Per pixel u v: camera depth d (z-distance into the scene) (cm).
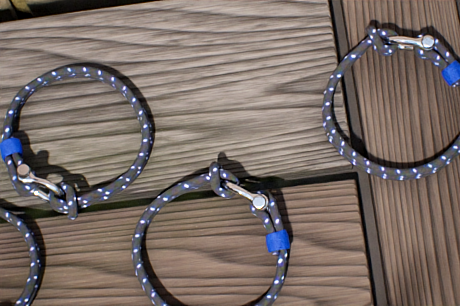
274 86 59.1
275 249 55.3
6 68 60.0
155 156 58.2
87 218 57.4
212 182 55.9
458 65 57.6
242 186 58.8
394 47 57.9
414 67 59.2
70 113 59.1
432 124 58.2
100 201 58.6
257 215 55.7
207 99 59.0
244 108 58.8
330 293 55.8
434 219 56.7
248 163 57.9
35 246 56.2
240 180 58.0
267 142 58.2
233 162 57.9
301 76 59.2
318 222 56.9
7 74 59.9
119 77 59.6
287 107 58.7
